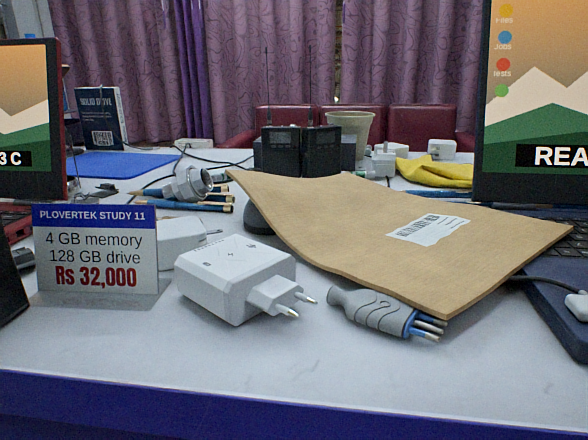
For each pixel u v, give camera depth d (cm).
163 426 22.8
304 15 260.4
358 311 26.5
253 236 41.7
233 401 21.2
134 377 22.6
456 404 20.5
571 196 43.1
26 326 27.3
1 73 46.1
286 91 282.0
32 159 46.9
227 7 267.7
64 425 38.1
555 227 36.3
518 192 43.9
